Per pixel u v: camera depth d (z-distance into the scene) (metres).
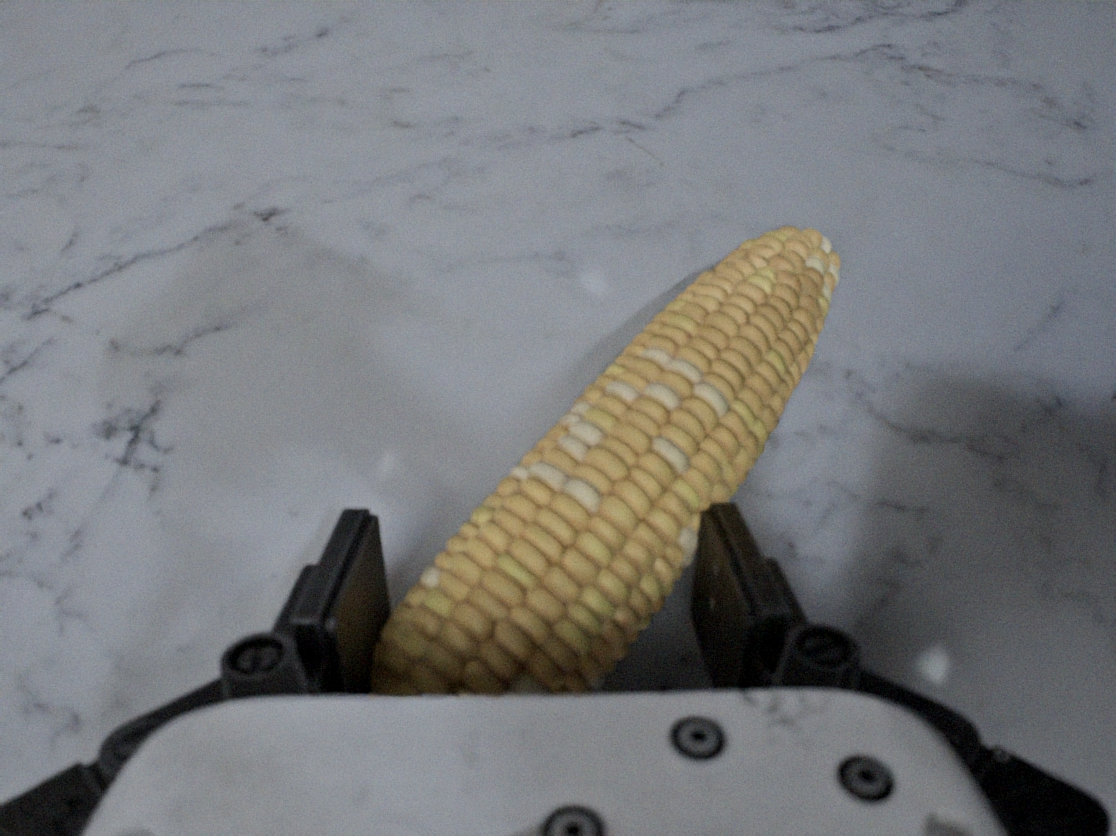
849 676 0.102
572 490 0.145
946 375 0.207
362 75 0.250
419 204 0.228
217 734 0.075
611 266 0.219
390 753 0.073
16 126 0.242
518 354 0.207
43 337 0.208
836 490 0.193
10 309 0.211
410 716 0.078
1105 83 0.263
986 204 0.233
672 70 0.253
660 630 0.178
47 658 0.171
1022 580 0.183
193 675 0.171
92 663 0.172
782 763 0.071
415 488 0.192
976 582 0.183
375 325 0.210
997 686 0.172
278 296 0.214
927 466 0.196
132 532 0.185
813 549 0.186
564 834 0.063
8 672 0.170
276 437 0.196
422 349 0.208
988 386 0.206
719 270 0.178
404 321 0.211
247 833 0.064
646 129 0.242
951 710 0.101
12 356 0.205
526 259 0.220
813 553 0.186
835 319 0.214
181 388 0.202
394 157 0.235
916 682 0.173
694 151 0.238
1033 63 0.264
